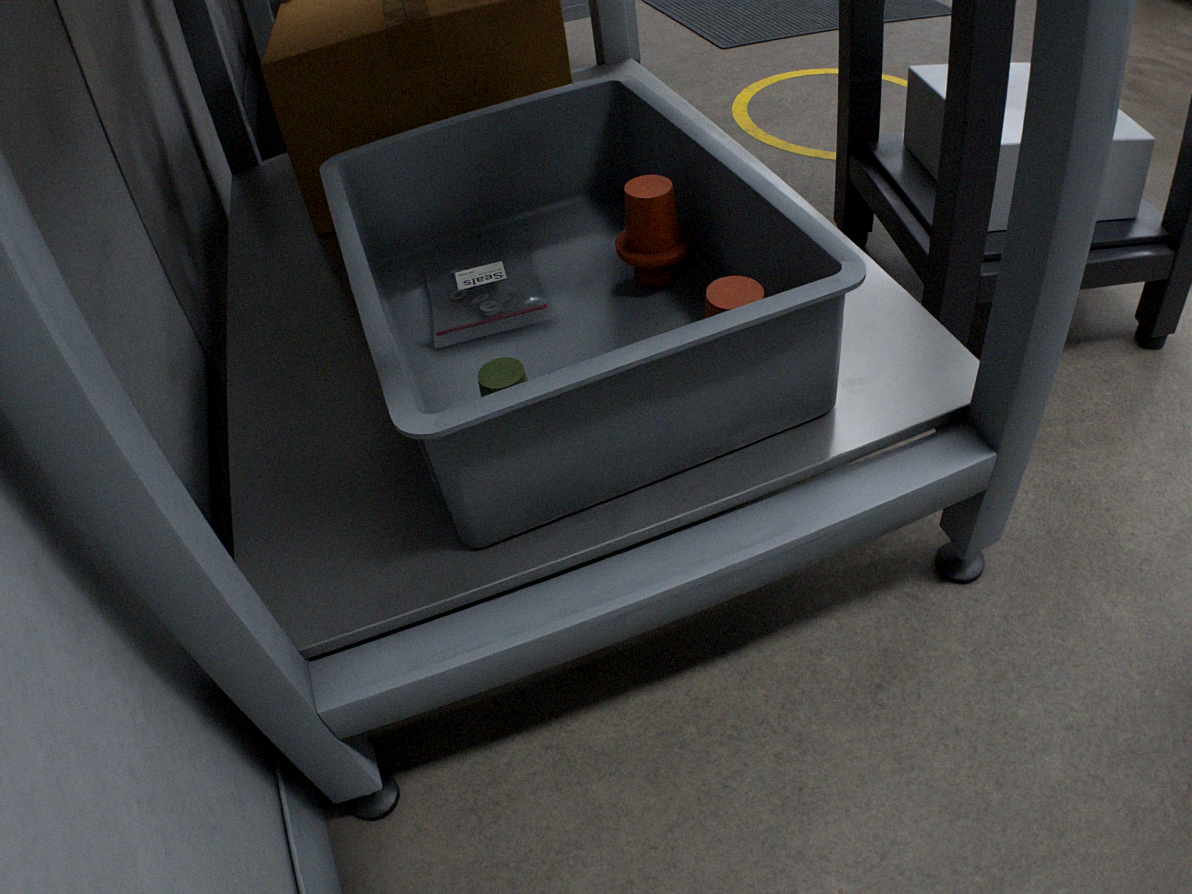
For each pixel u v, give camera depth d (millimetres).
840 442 575
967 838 534
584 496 545
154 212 692
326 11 819
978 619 661
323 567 545
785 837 558
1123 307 918
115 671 370
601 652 685
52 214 448
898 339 643
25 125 421
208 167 1015
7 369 272
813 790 581
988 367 545
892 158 907
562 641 518
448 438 470
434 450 475
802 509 553
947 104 663
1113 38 357
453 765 625
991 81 614
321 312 753
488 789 608
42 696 290
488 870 562
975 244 730
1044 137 414
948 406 587
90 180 534
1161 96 1354
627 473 547
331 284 785
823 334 536
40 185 434
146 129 729
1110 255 767
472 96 801
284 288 792
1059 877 498
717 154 632
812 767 594
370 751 579
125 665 385
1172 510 705
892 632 665
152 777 363
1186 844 489
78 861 262
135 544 351
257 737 546
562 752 625
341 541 559
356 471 605
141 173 682
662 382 507
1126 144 724
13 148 398
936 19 1655
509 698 663
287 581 539
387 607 518
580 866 559
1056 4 360
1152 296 826
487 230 809
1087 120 389
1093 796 536
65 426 299
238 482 610
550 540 543
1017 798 548
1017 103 779
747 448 580
